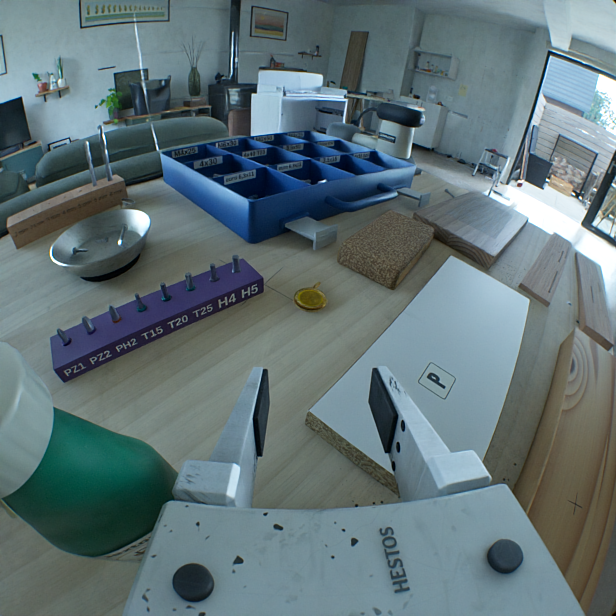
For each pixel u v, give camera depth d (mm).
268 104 1981
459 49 3550
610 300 1827
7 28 1399
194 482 56
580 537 89
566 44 2005
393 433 93
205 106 3636
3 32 1395
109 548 61
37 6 1479
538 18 2026
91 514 51
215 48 3452
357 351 215
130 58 2754
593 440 132
